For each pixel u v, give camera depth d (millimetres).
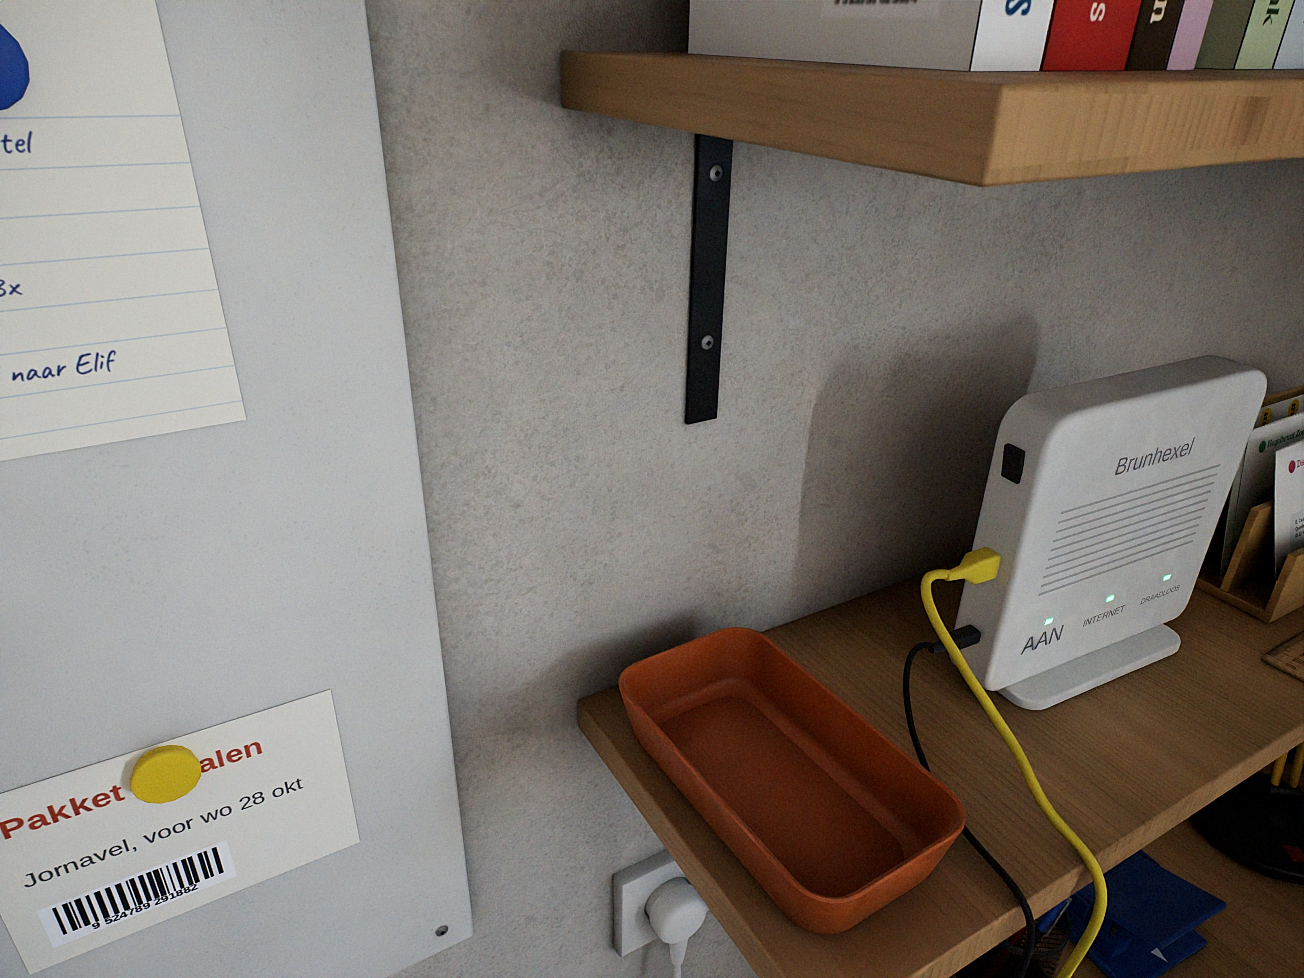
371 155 336
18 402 310
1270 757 522
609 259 419
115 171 297
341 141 328
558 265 407
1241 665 575
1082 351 651
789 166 450
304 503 379
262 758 421
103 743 378
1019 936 805
